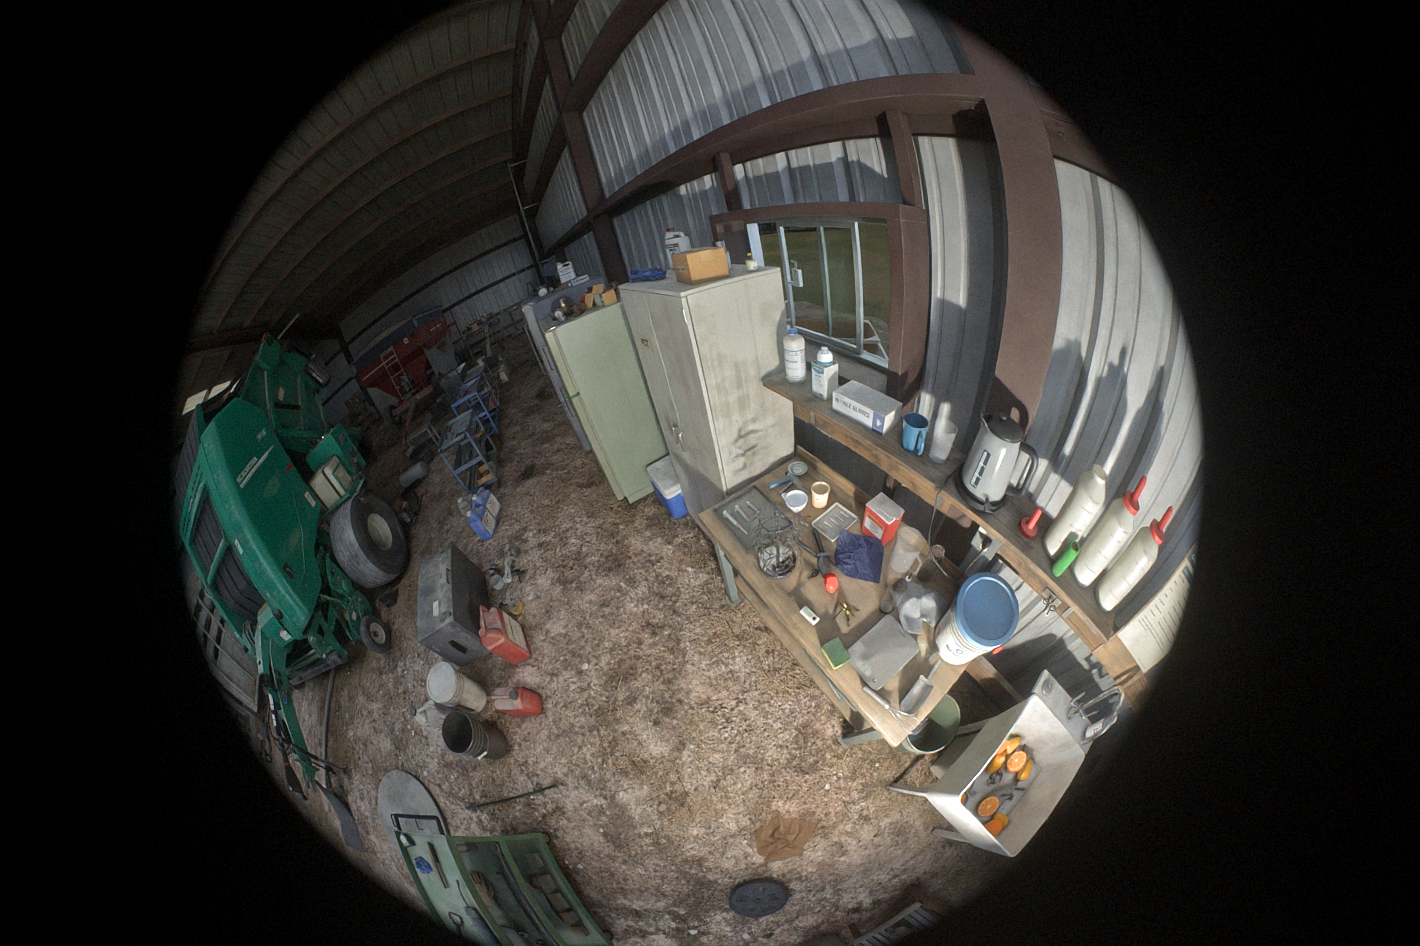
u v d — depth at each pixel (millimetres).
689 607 2099
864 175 720
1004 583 662
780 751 1266
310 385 2339
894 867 437
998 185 352
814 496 1384
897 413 932
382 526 2785
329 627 1518
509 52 1469
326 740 925
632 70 1049
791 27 327
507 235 9638
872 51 259
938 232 640
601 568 2487
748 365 1303
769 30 388
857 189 786
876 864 508
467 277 9728
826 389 1119
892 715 698
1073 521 367
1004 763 432
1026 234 302
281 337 3641
